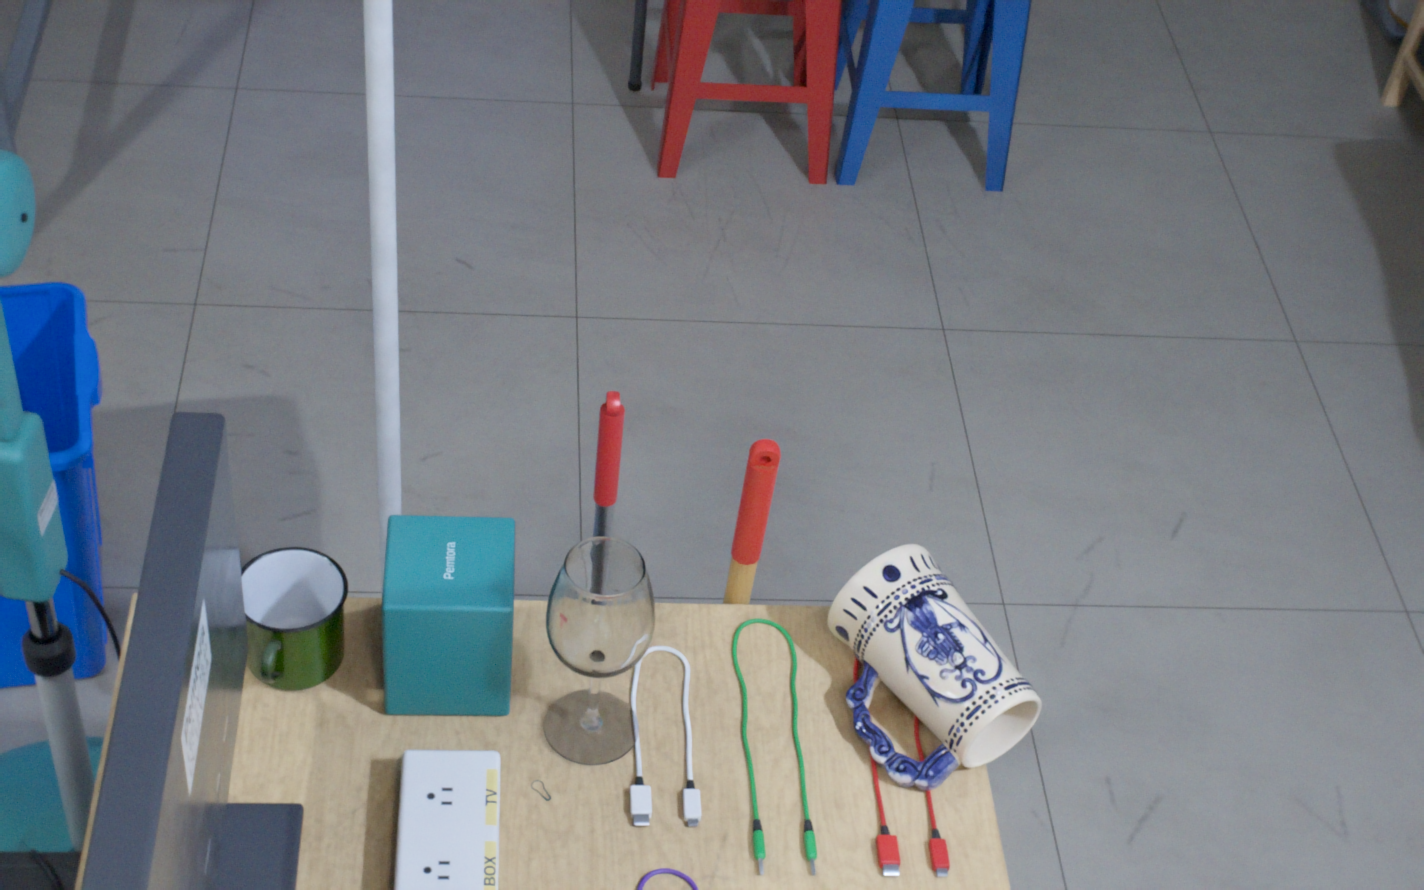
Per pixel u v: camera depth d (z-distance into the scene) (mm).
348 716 1593
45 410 2629
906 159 3606
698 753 1599
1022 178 3597
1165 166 3666
